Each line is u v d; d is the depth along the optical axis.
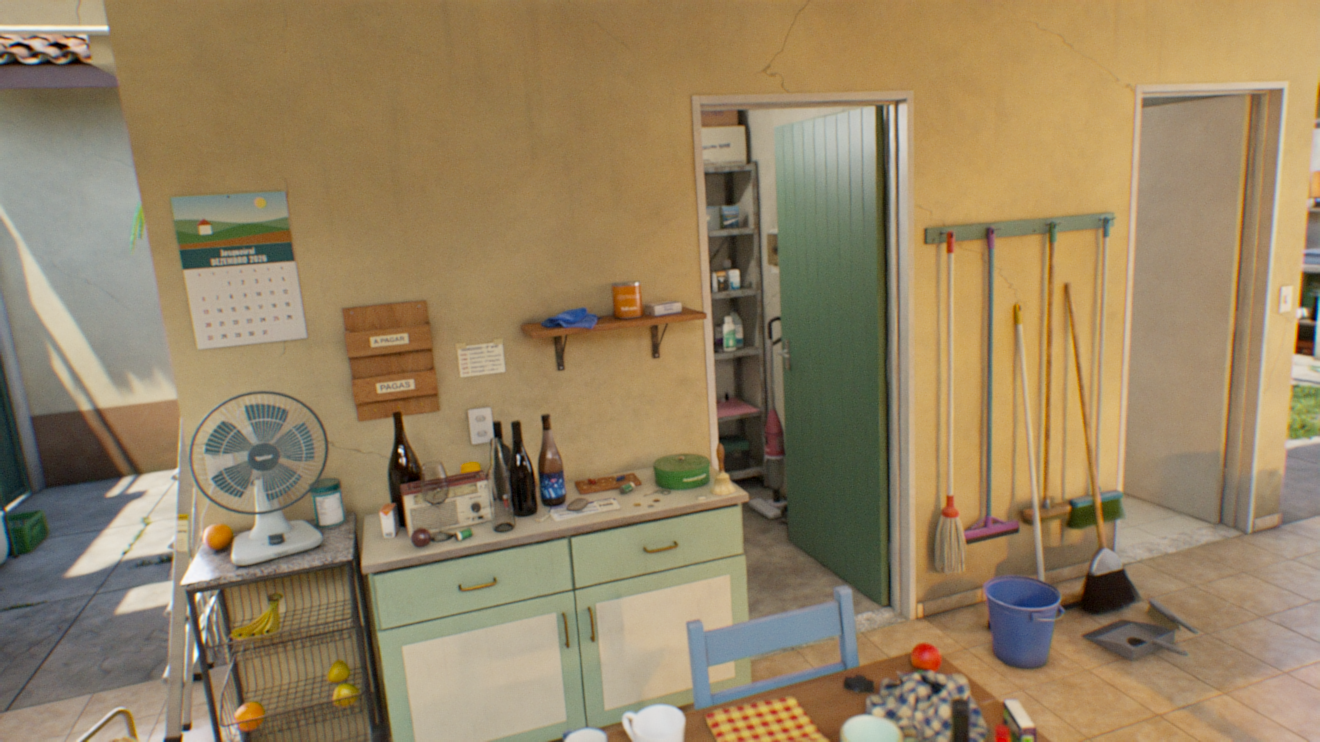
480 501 2.490
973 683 1.696
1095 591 3.368
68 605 4.099
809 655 3.227
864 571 3.644
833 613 1.852
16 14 2.735
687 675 2.658
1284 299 3.833
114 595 4.180
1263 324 3.830
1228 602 3.414
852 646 1.860
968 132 3.134
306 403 2.529
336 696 2.427
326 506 2.480
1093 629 3.279
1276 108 3.656
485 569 2.379
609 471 2.891
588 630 2.518
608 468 2.888
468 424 2.702
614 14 2.632
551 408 2.784
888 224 3.229
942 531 3.326
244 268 2.407
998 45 3.112
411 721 2.384
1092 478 3.394
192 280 2.368
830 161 3.473
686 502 2.566
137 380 6.155
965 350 3.301
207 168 2.338
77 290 5.935
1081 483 3.625
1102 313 3.429
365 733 2.708
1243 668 2.962
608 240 2.750
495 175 2.597
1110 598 3.360
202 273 2.374
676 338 2.888
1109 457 3.653
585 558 2.475
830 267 3.580
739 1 2.758
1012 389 3.411
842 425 3.657
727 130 4.685
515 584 2.417
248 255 2.404
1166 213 4.168
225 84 2.317
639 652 2.587
